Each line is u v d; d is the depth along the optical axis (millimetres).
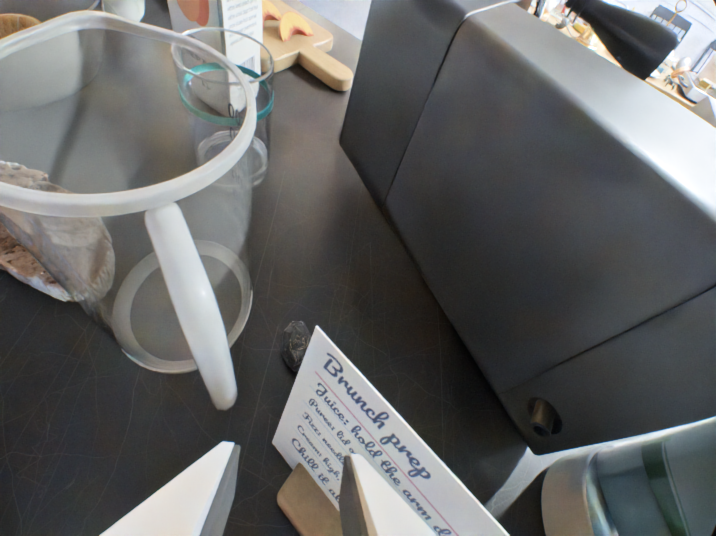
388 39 223
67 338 196
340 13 1362
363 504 70
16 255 203
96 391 184
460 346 261
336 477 152
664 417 146
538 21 216
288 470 185
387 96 239
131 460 170
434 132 211
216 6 281
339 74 442
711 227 120
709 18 2836
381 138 258
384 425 117
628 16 213
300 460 169
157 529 51
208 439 184
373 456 128
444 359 251
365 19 1445
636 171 133
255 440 189
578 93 154
